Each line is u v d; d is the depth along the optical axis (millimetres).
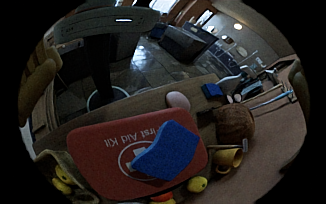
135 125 141
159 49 1698
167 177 97
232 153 195
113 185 80
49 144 87
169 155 114
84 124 169
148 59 1425
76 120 162
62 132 129
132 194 80
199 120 295
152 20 113
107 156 103
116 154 111
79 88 825
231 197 66
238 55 2398
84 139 99
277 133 159
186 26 1336
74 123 157
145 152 113
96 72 406
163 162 106
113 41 843
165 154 112
